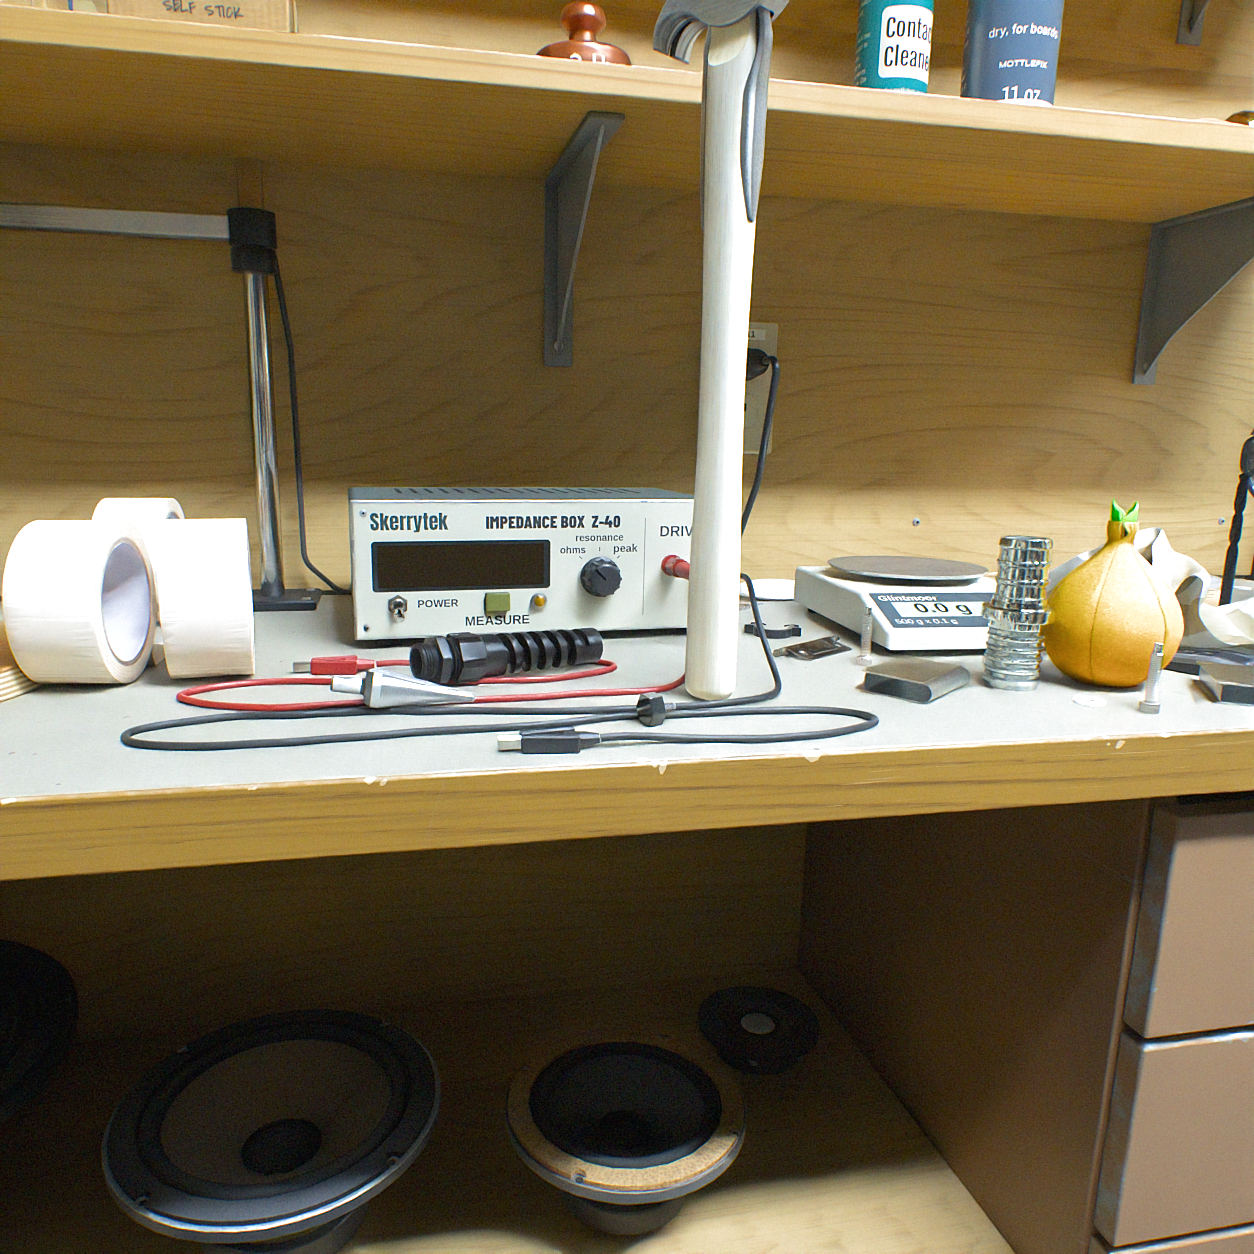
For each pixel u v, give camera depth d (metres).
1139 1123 0.541
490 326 0.803
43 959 0.714
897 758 0.439
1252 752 0.481
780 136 0.658
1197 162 0.703
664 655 0.614
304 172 0.750
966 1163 0.694
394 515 0.600
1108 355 0.927
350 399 0.793
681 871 0.931
